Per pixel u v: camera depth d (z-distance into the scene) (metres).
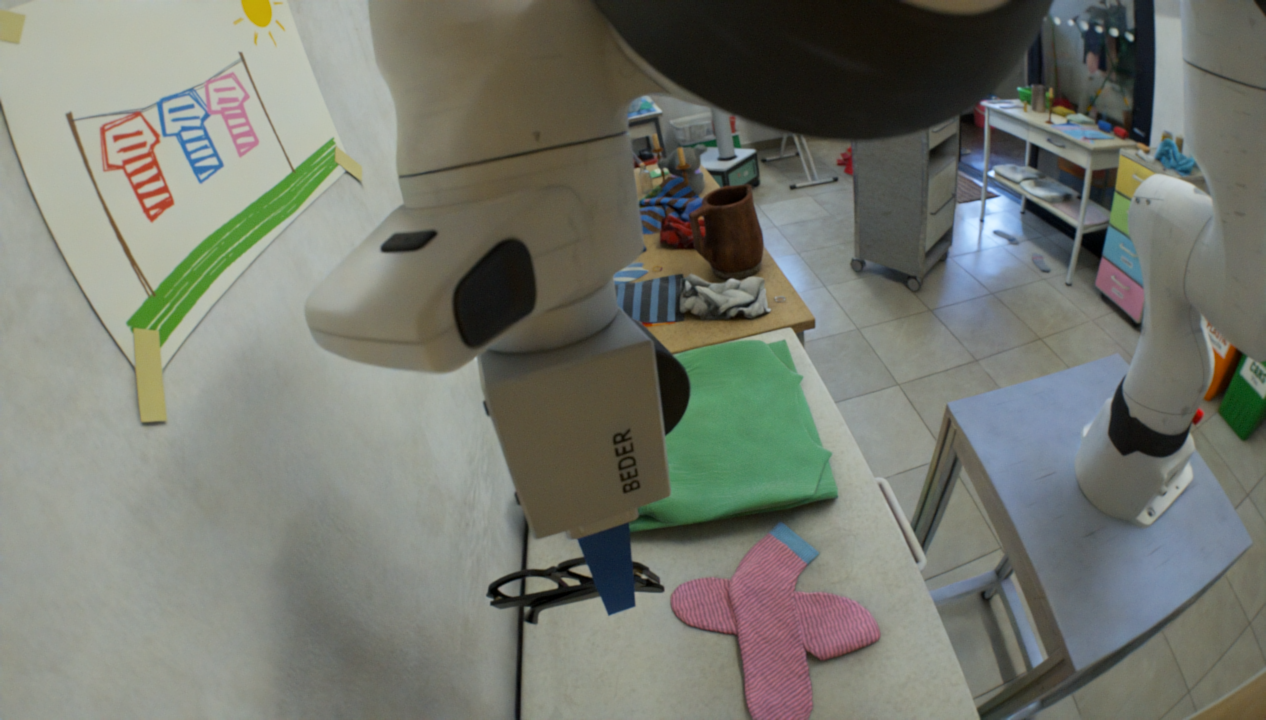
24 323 0.096
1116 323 1.664
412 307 0.113
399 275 0.125
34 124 0.092
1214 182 0.199
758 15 0.061
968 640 0.989
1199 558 0.288
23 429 0.089
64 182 0.116
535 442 0.179
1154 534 0.352
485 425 0.612
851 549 0.491
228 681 0.153
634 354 0.179
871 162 2.093
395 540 0.353
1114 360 0.581
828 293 2.421
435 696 0.321
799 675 0.391
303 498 0.265
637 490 0.205
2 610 0.051
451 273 0.119
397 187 0.498
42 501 0.090
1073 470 0.478
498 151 0.138
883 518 0.509
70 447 0.113
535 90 0.137
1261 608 0.444
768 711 0.369
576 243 0.153
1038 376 1.616
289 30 0.306
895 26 0.056
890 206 2.136
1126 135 1.512
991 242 2.448
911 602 0.418
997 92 3.993
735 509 0.529
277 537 0.231
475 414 0.589
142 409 0.158
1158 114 1.316
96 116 0.131
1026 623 0.856
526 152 0.146
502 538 0.565
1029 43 0.065
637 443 0.195
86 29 0.110
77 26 0.103
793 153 4.192
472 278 0.123
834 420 0.647
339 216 0.376
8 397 0.083
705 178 1.636
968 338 1.906
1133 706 0.577
